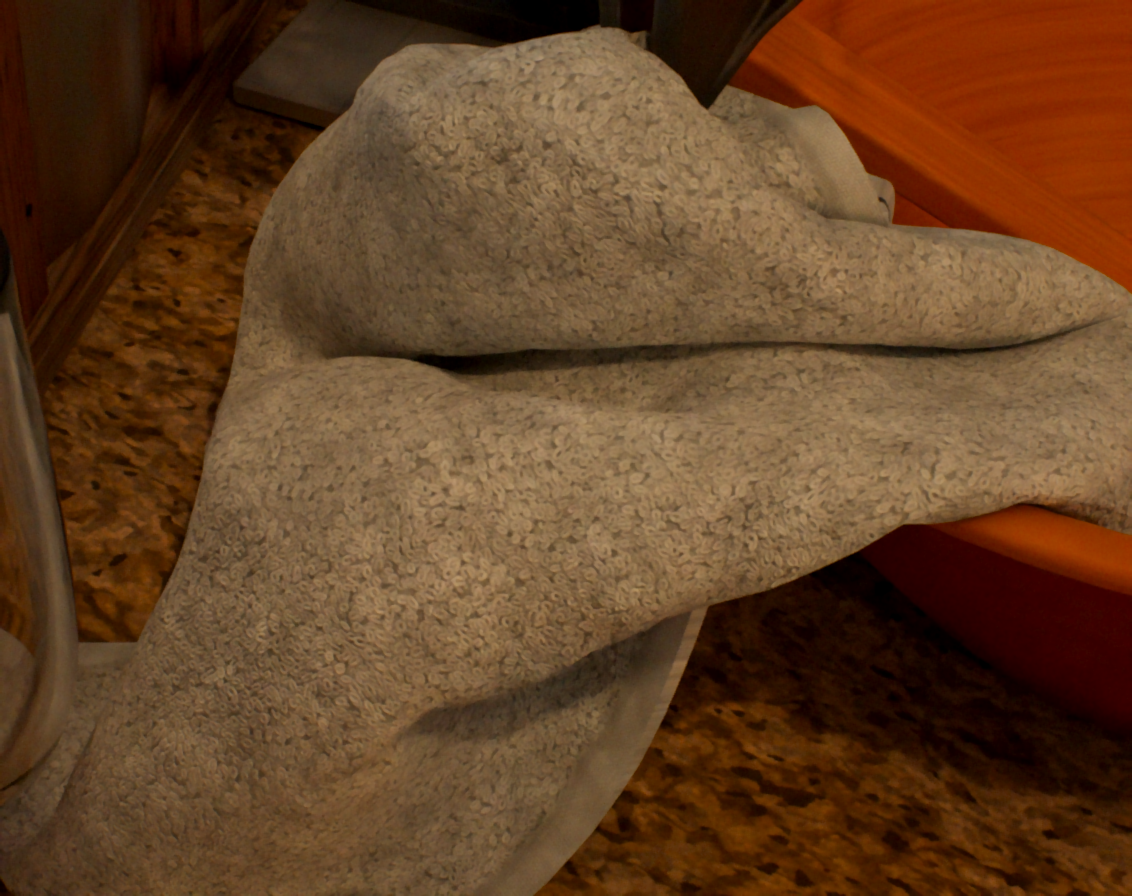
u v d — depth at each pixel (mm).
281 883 513
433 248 488
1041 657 542
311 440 480
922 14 697
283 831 490
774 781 598
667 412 487
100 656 606
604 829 584
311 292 545
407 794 503
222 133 789
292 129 792
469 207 476
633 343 487
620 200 464
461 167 472
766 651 630
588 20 810
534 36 814
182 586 486
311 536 470
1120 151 719
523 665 464
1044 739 613
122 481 665
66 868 518
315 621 467
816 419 468
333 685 465
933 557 503
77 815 512
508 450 464
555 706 528
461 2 818
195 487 665
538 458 462
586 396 496
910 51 696
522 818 529
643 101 465
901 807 594
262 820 487
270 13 833
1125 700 549
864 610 643
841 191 487
